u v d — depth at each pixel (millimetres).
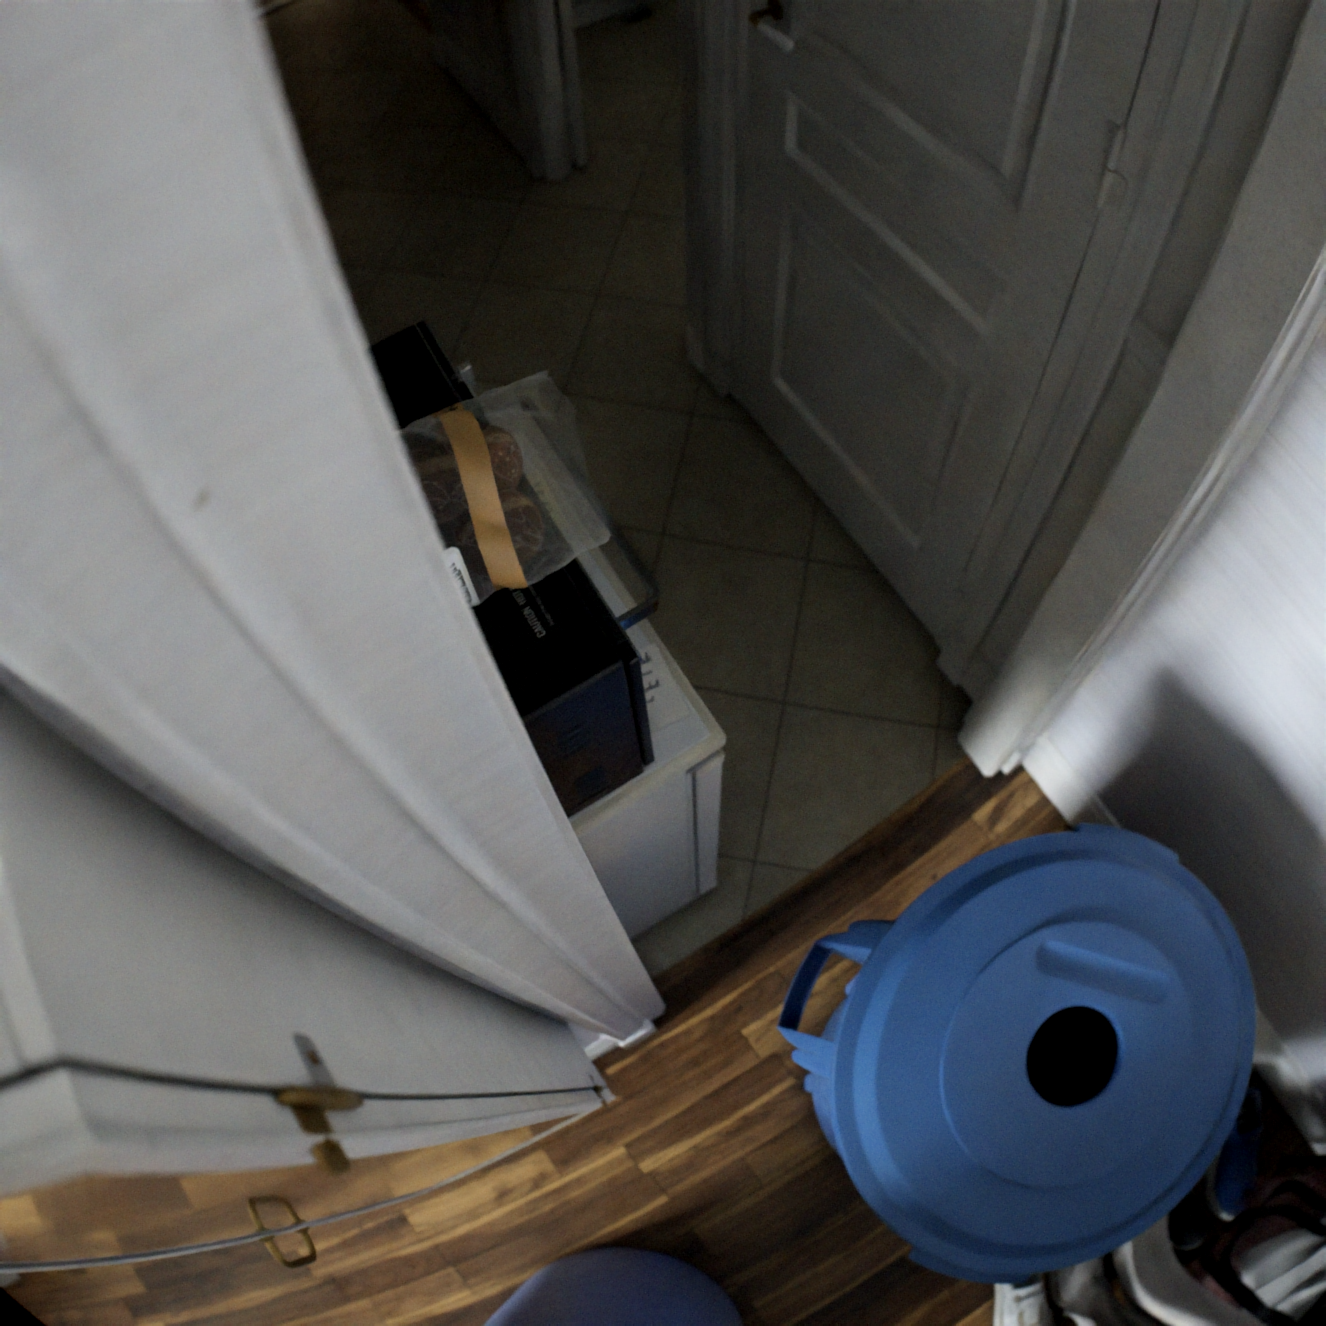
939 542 1821
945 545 1805
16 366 131
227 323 165
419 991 460
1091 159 1062
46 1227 169
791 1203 1349
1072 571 1300
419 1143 323
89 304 142
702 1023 1574
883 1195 834
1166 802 1443
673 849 1296
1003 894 1022
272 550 212
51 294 132
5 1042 121
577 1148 1427
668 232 2759
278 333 174
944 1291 1201
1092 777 1641
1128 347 1135
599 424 2373
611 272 2672
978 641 1794
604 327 2554
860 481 2006
